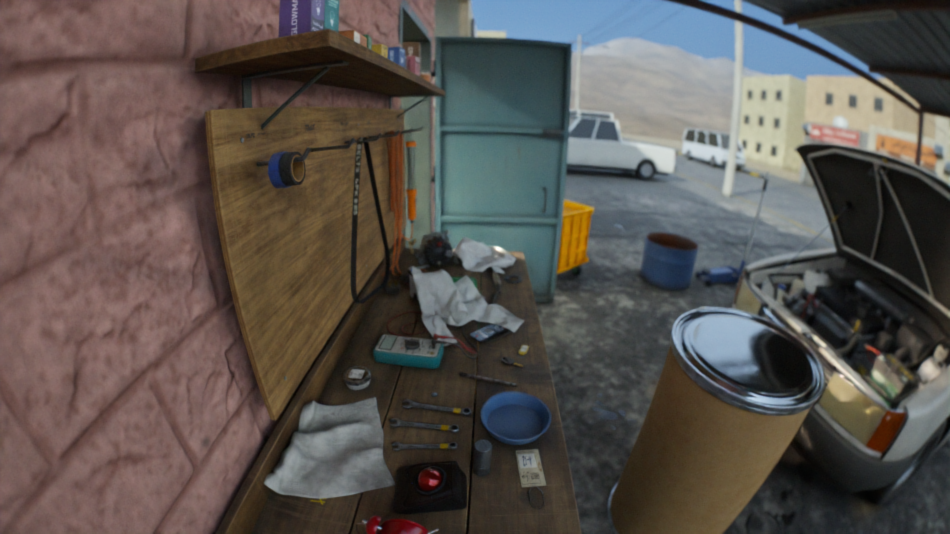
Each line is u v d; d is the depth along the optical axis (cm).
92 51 22.5
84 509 20.4
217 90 47.7
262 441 62.9
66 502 18.1
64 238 23.6
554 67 253.9
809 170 167.3
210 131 42.4
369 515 56.3
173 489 36.0
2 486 10.2
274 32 59.7
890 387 85.6
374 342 108.9
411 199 161.2
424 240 163.8
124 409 31.0
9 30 10.3
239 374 58.0
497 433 74.9
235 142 48.1
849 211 149.1
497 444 73.8
